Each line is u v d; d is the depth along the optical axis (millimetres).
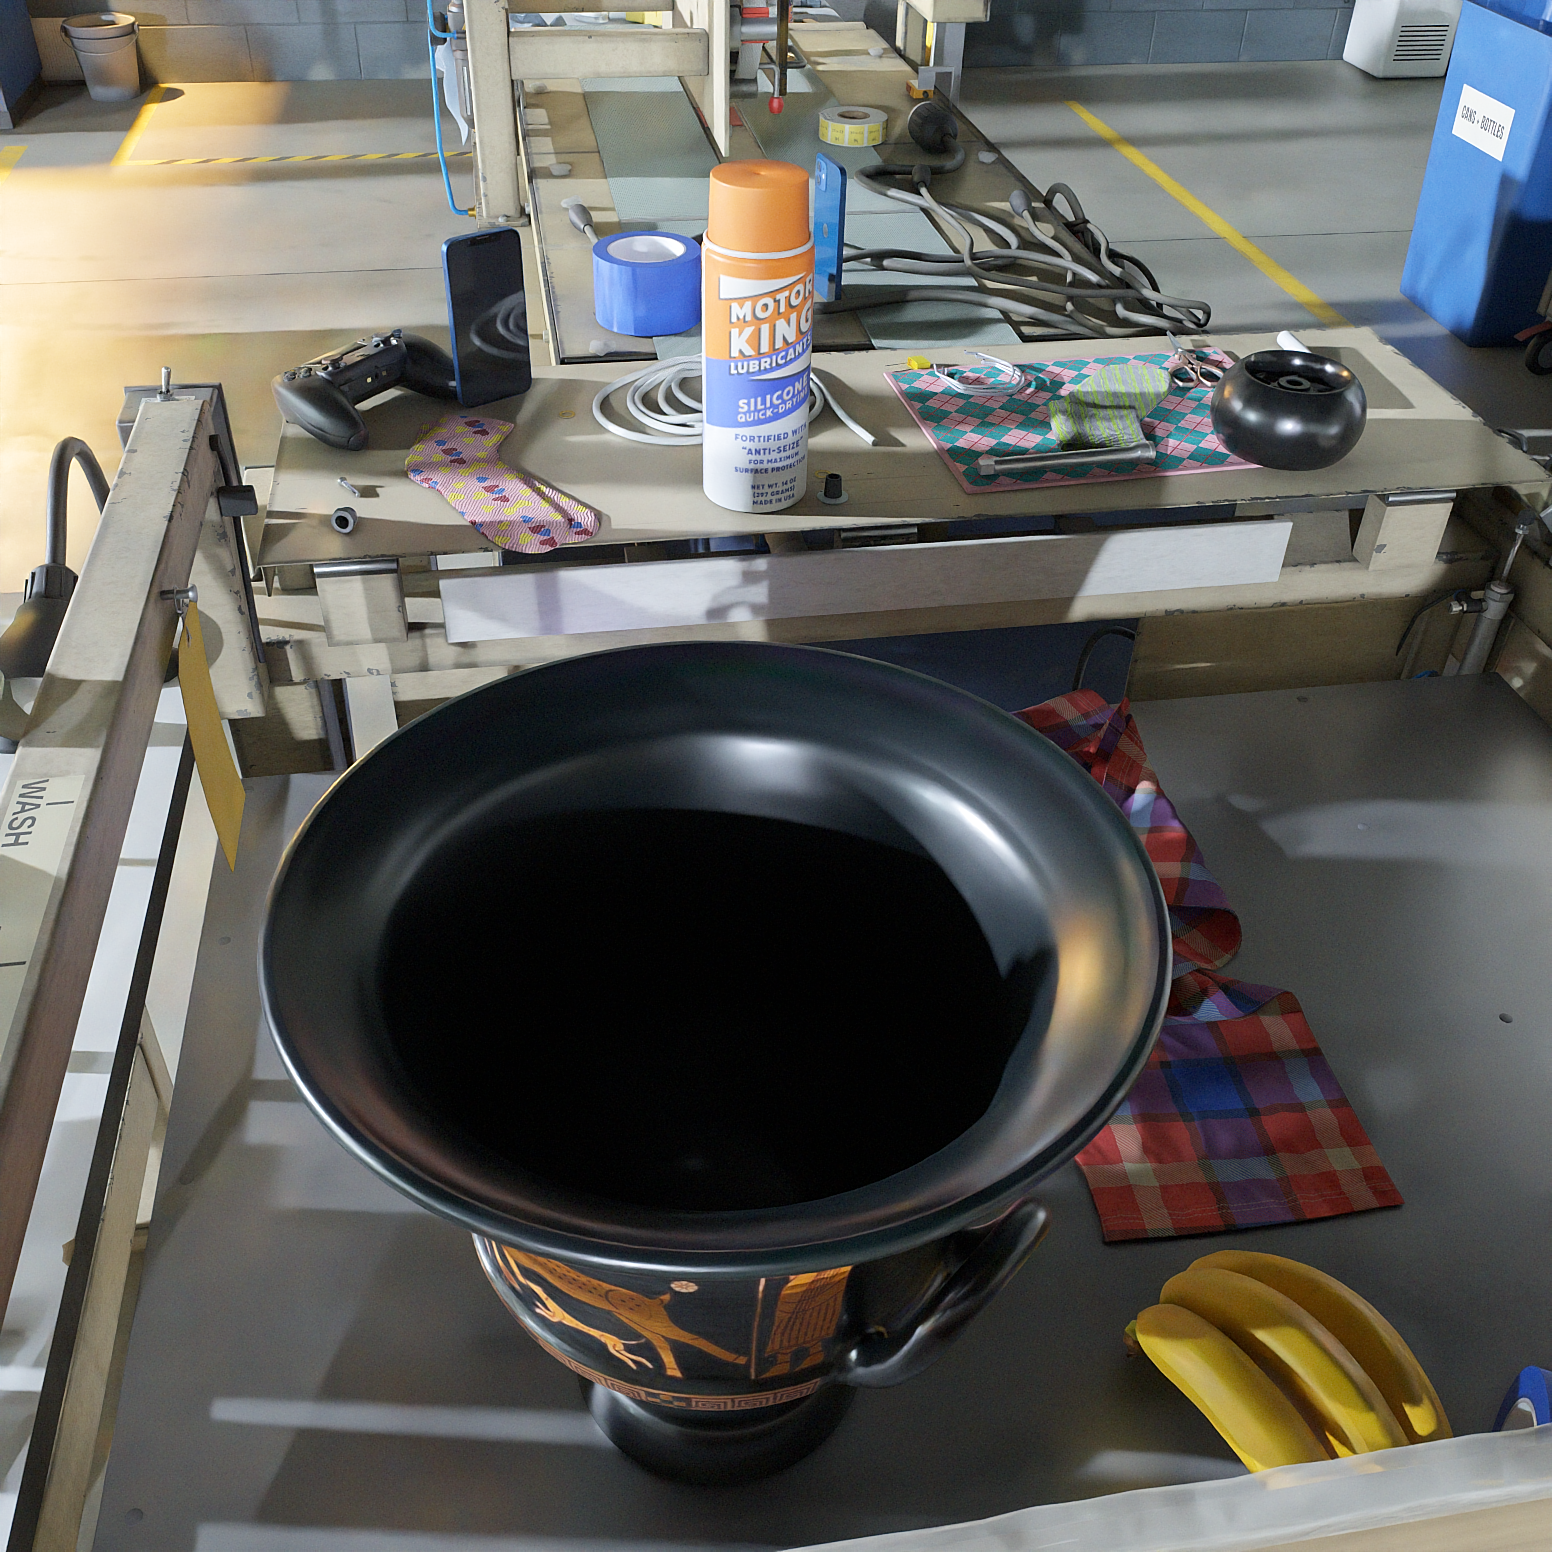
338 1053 537
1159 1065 965
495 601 1145
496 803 685
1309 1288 757
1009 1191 487
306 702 1230
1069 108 5846
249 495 1048
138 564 866
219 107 5604
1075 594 1233
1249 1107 940
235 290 4171
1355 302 4281
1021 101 5912
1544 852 1142
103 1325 1362
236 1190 878
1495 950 1058
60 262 4311
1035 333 1607
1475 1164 912
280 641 1171
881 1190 507
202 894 2258
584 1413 775
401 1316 817
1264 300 4278
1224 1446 769
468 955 676
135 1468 748
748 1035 803
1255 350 1473
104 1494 738
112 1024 950
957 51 2897
